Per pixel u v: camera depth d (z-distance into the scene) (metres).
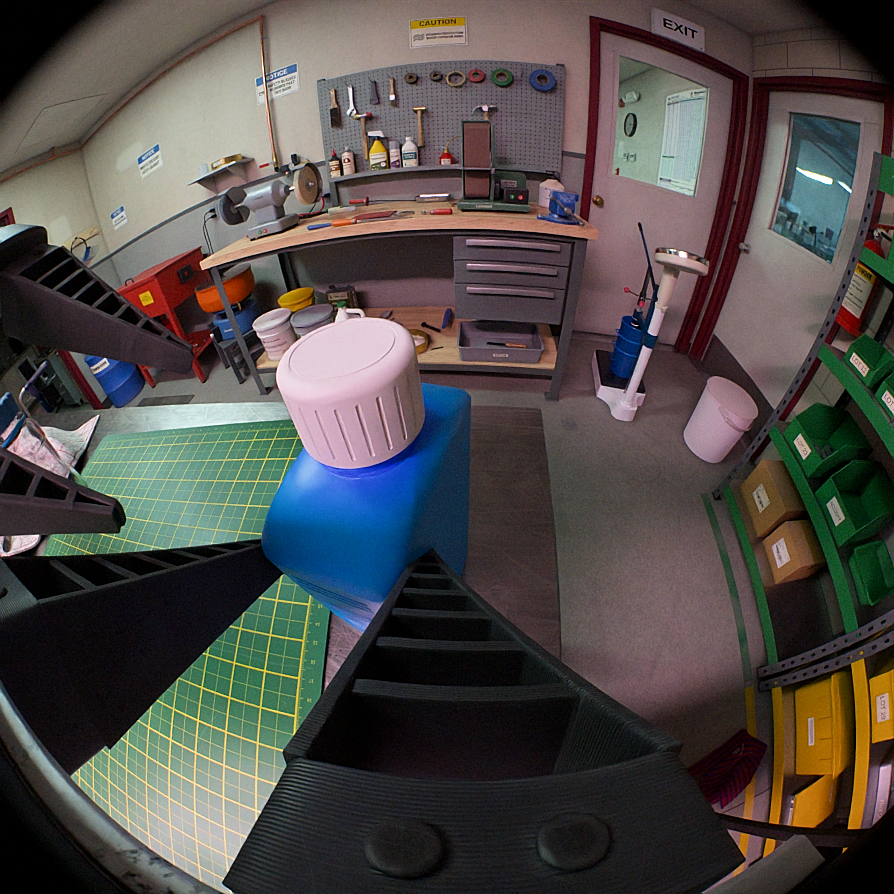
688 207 1.338
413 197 1.412
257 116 1.025
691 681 0.762
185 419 0.327
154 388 2.028
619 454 1.440
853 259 0.355
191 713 0.128
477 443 0.286
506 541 0.225
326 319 1.541
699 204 1.297
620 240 1.631
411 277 1.931
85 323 0.056
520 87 0.952
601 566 1.095
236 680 0.151
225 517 0.234
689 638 0.867
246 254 1.128
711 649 0.820
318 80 0.901
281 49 0.688
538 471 0.264
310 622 0.184
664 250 0.879
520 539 0.226
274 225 1.154
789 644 0.651
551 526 0.231
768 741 0.500
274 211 1.141
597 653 0.890
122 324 0.063
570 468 1.396
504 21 0.639
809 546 0.741
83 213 1.022
